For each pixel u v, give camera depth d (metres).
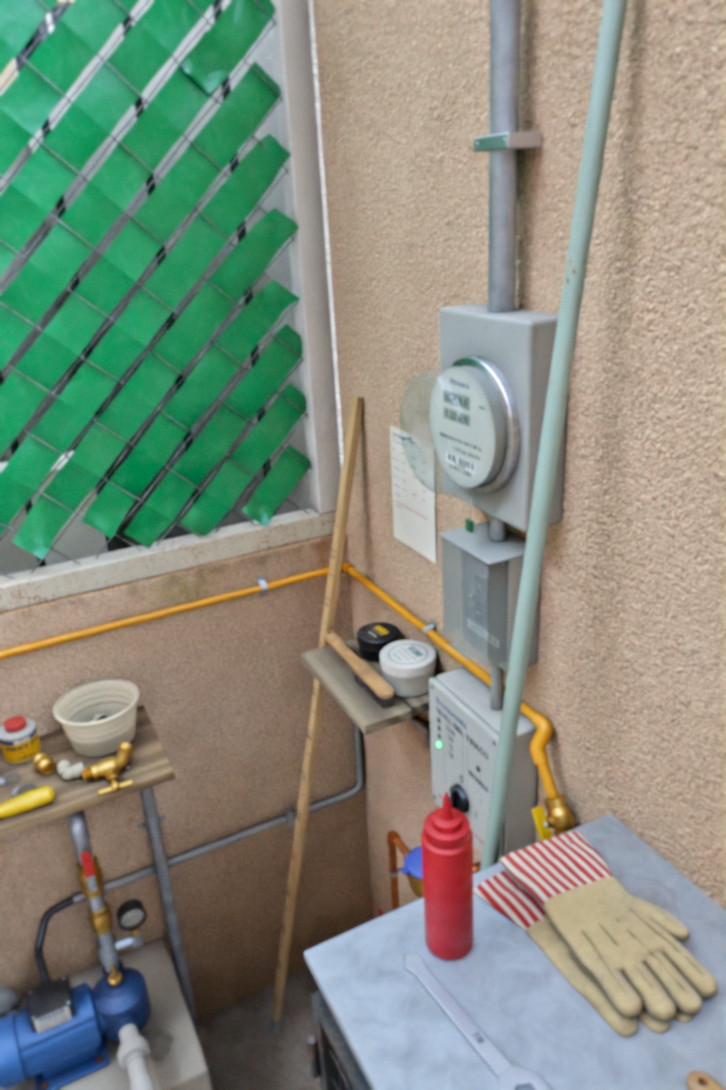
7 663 1.475
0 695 1.489
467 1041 0.817
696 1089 0.751
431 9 1.061
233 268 1.448
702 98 0.738
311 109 1.401
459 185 1.090
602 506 0.979
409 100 1.151
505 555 1.086
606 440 0.947
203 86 1.329
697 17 0.725
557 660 1.134
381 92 1.211
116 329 1.395
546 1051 0.804
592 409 0.956
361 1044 0.820
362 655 1.543
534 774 1.239
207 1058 1.888
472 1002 0.856
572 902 0.937
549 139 0.921
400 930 0.944
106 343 1.398
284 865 1.941
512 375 0.977
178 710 1.669
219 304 1.462
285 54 1.354
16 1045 1.487
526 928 0.934
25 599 1.457
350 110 1.304
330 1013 0.908
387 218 1.277
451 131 1.080
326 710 1.843
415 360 1.297
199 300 1.442
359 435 1.548
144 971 1.759
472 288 1.116
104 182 1.314
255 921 1.958
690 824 0.967
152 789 1.654
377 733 1.815
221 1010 1.998
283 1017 1.971
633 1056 0.795
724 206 0.742
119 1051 1.508
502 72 0.905
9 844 1.596
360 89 1.263
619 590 0.985
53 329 1.352
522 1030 0.825
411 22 1.106
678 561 0.889
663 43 0.762
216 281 1.446
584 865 0.987
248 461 1.589
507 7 0.880
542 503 0.920
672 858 1.010
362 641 1.524
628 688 1.012
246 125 1.375
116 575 1.518
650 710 0.984
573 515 1.031
